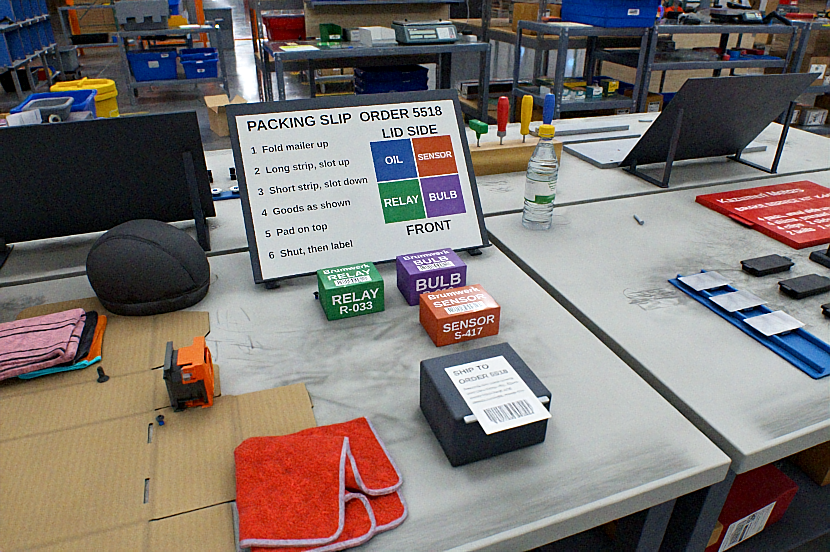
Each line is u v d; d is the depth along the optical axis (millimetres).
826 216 1247
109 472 618
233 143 997
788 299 955
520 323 891
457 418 597
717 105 1414
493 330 857
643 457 644
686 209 1318
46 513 568
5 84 6242
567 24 3445
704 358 809
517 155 1533
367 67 5203
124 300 877
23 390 738
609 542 1284
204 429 679
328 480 585
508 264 1068
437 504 588
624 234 1190
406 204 1071
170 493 594
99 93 4425
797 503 1369
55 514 567
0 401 718
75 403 717
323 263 1013
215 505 584
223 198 1363
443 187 1097
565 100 3605
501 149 1508
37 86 6579
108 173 1034
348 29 4291
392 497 591
